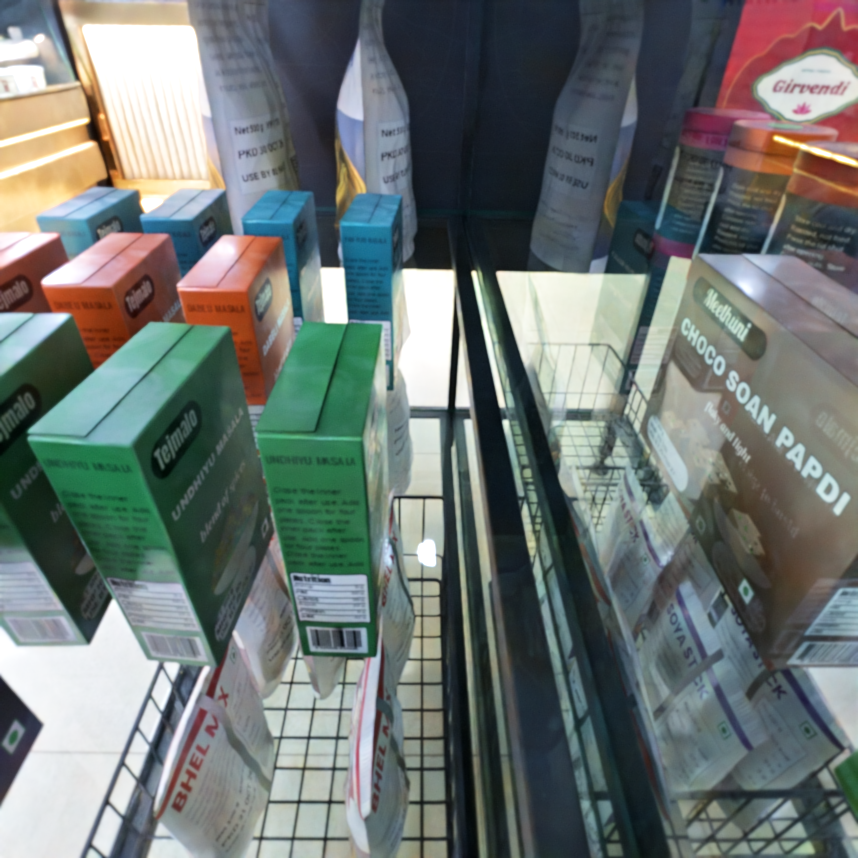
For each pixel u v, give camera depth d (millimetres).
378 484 198
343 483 166
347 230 323
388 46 683
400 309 396
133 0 2294
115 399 166
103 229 337
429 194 792
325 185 784
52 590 202
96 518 169
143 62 2375
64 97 2239
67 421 156
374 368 186
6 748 179
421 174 776
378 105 490
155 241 288
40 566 195
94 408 162
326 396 171
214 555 206
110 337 254
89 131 2516
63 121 2237
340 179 563
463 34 676
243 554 236
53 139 2227
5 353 188
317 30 673
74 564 214
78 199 351
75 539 214
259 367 262
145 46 2345
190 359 188
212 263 261
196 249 334
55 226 322
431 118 733
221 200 373
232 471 217
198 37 444
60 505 205
